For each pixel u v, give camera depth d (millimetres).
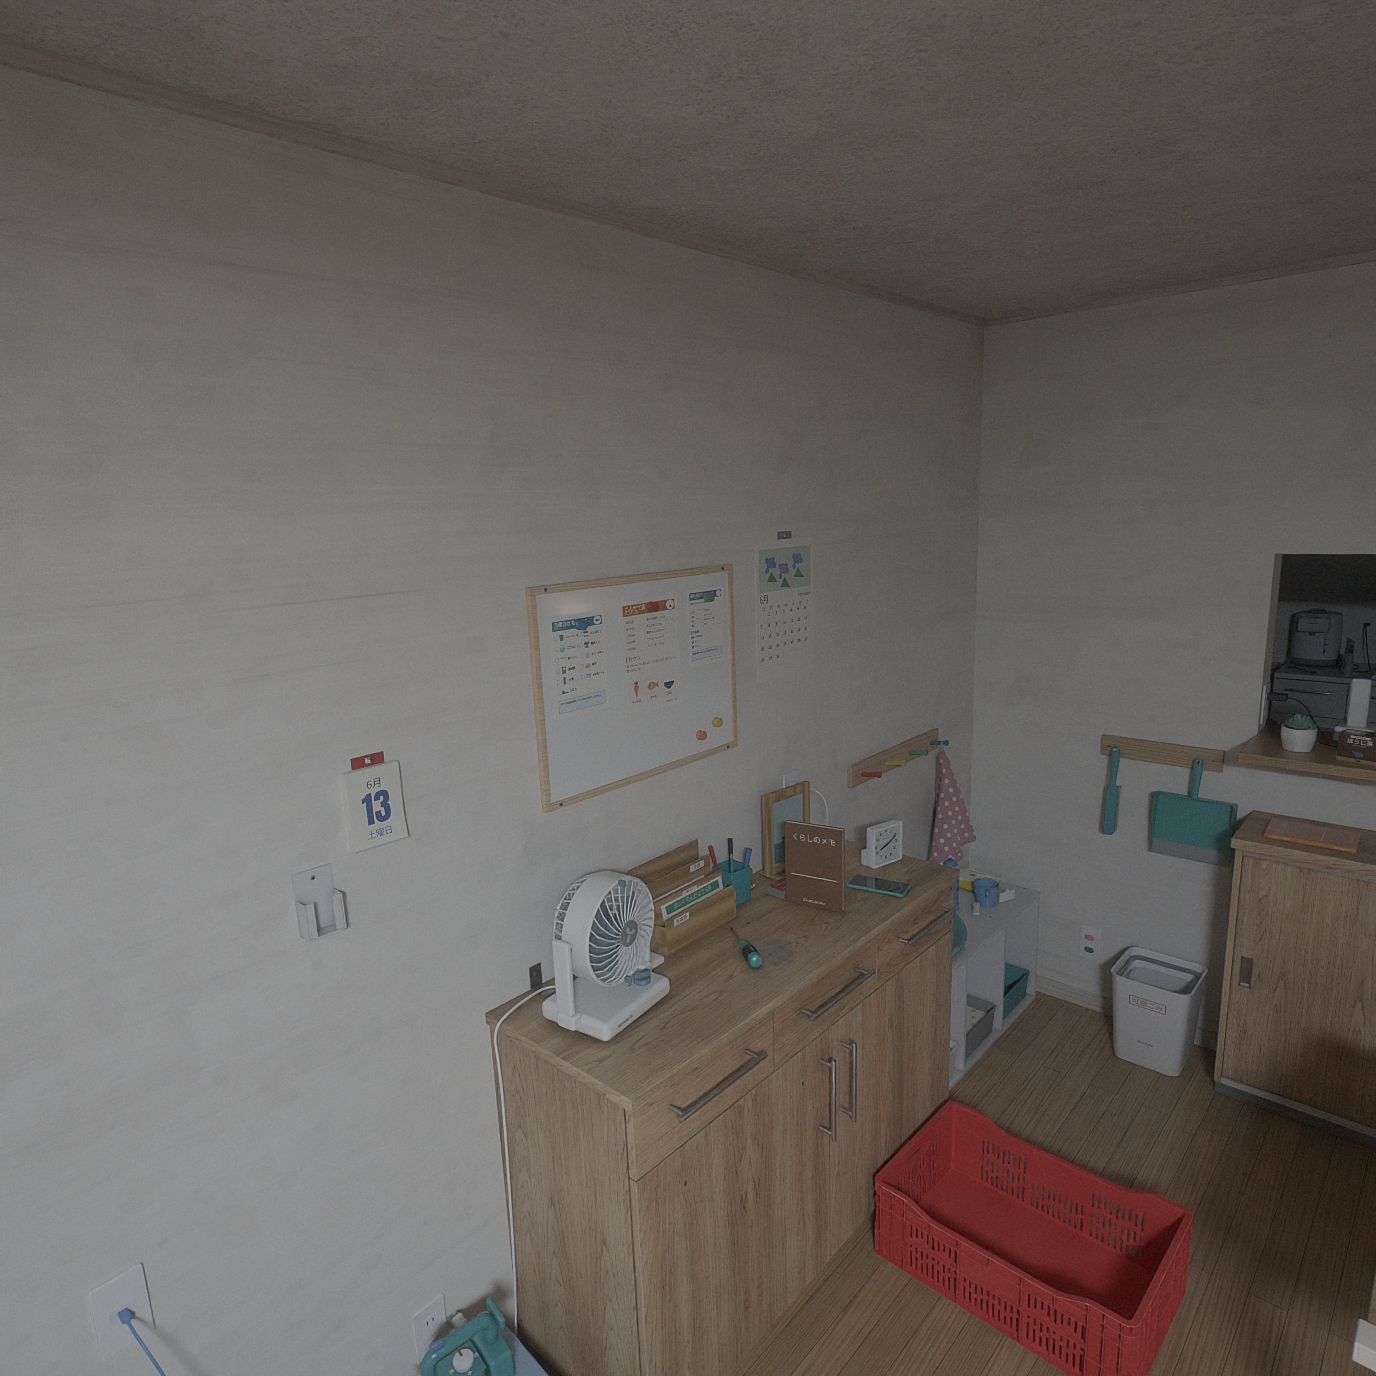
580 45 1128
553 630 1778
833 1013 1973
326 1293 1579
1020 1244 2182
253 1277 1475
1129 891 3027
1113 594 2891
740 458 2157
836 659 2572
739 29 1105
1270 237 2142
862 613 2649
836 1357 1929
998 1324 1975
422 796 1610
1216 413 2609
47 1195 1239
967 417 3002
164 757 1287
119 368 1193
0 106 1072
